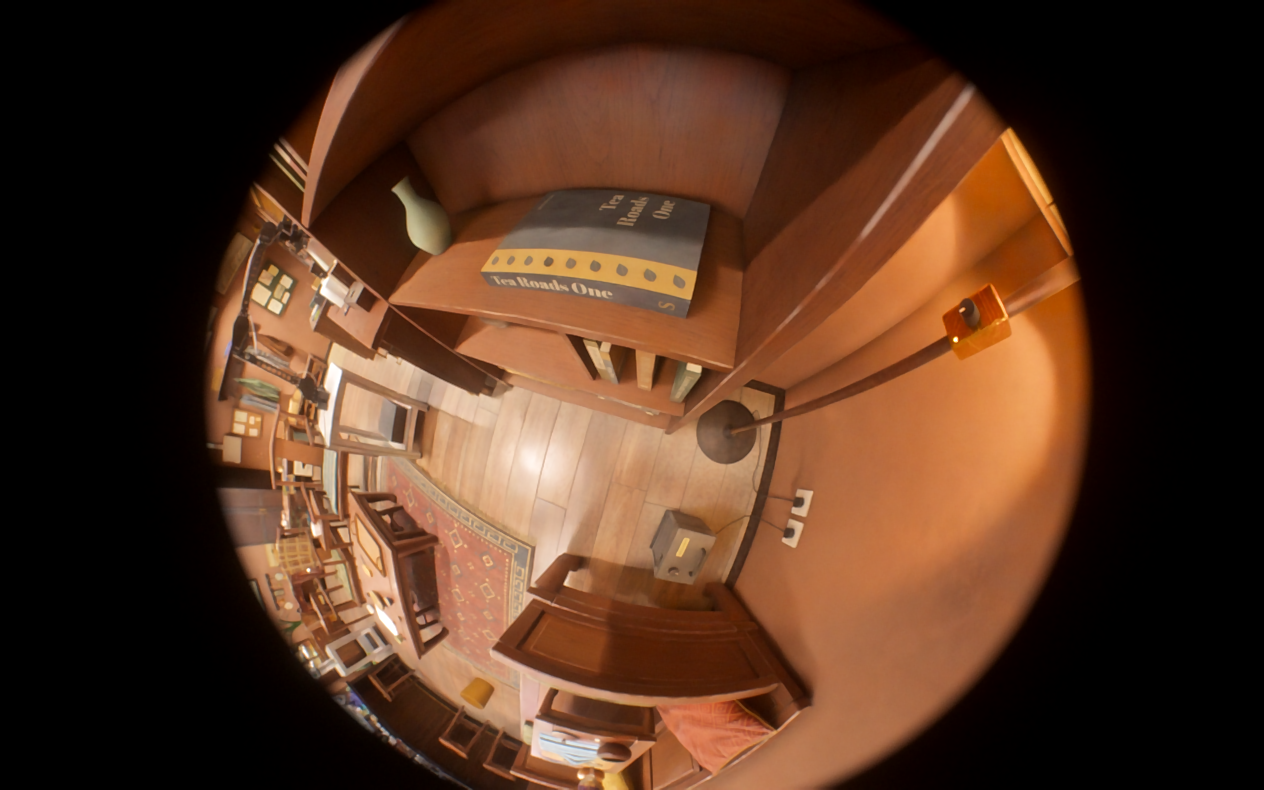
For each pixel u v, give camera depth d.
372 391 0.531
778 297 0.156
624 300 0.251
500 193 0.315
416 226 0.197
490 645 0.545
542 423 1.008
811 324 0.130
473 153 0.188
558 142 0.211
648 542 0.883
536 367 0.583
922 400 0.246
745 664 0.244
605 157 0.247
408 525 0.755
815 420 0.701
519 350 0.595
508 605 0.707
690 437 1.012
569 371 0.583
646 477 0.963
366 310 0.297
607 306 0.258
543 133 0.186
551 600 0.452
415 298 0.270
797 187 0.113
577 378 0.578
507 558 0.807
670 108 0.144
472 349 0.594
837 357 0.612
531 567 0.807
